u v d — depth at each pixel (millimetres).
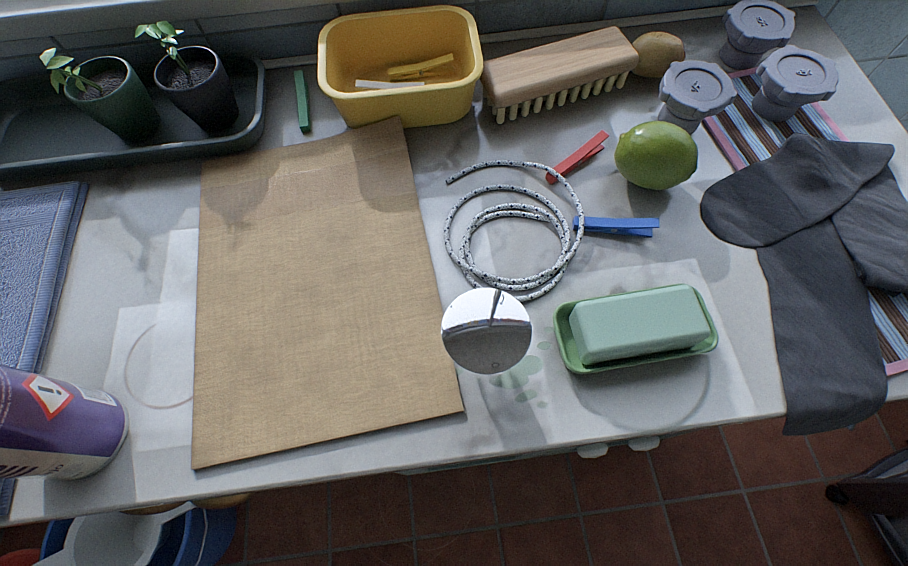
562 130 472
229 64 499
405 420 349
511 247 415
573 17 530
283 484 338
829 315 373
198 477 341
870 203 406
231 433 349
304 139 478
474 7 504
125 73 452
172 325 394
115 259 423
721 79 432
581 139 466
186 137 479
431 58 512
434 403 354
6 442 266
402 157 448
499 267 407
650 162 391
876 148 429
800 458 1115
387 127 454
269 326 385
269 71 523
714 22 533
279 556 1063
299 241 420
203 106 443
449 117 466
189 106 440
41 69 503
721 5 541
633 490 1097
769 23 466
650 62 466
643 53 464
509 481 1114
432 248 417
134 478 342
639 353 348
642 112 478
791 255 397
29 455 283
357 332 380
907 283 367
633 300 348
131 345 387
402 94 421
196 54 454
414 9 469
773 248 403
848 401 346
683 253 407
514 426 349
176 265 419
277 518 1096
